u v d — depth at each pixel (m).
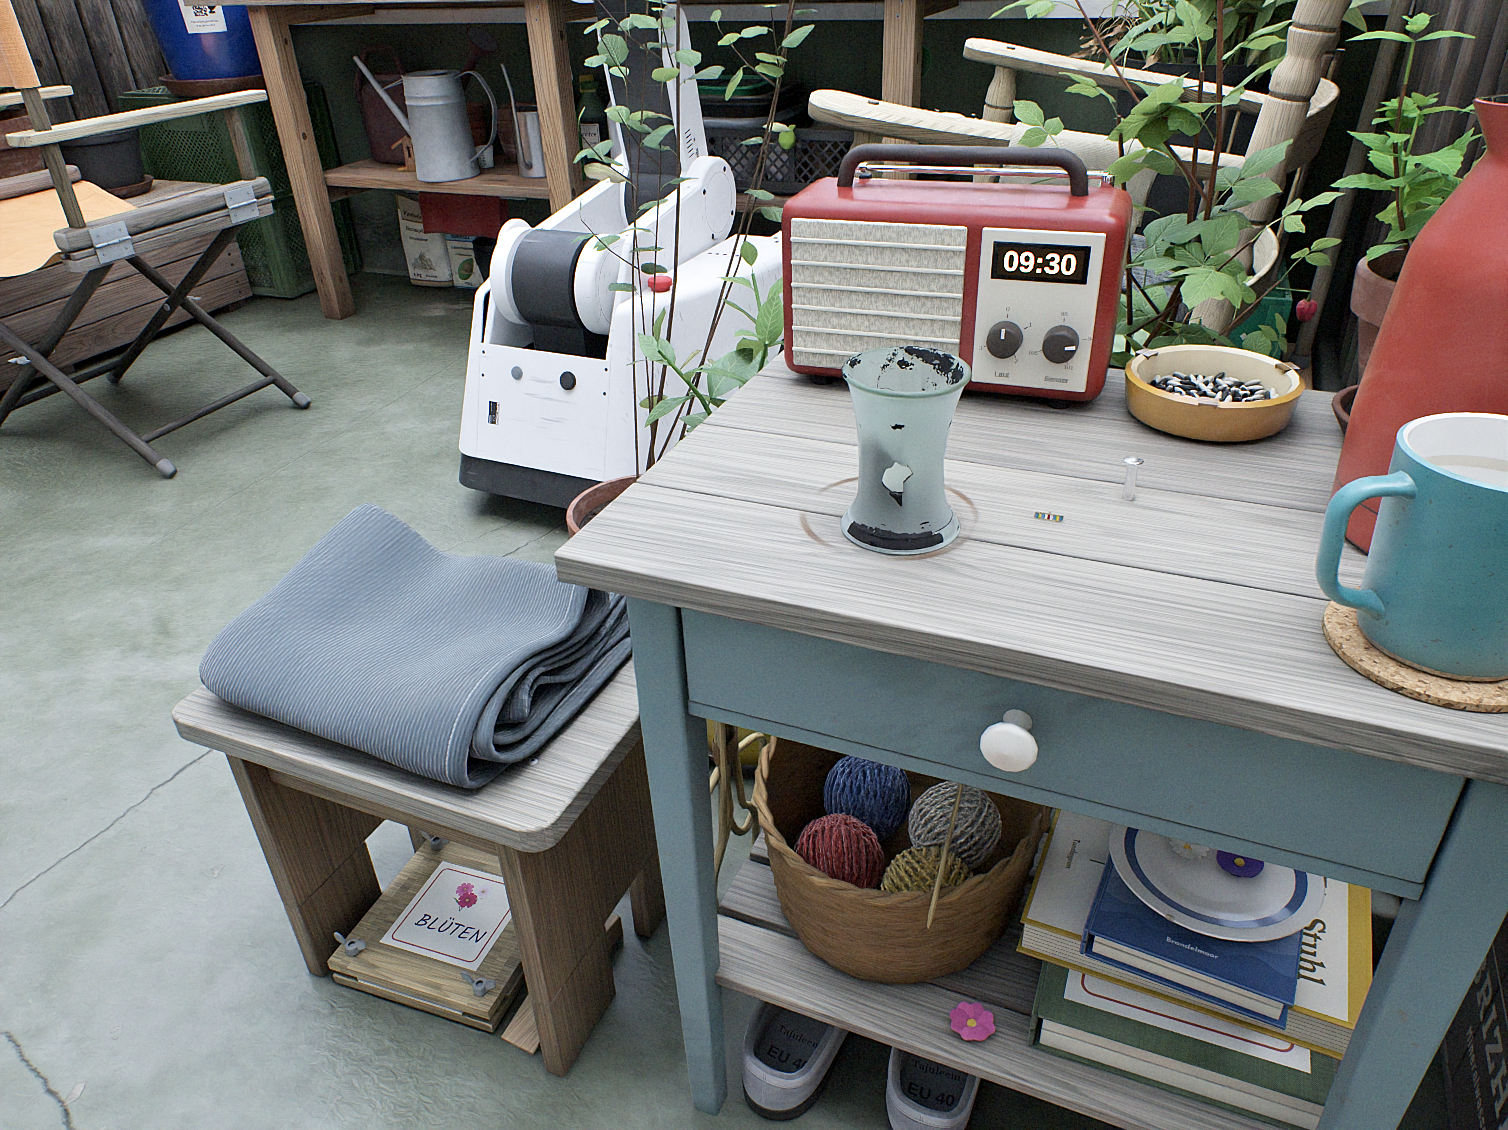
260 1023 1.012
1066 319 0.724
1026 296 0.725
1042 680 0.524
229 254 2.928
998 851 0.924
